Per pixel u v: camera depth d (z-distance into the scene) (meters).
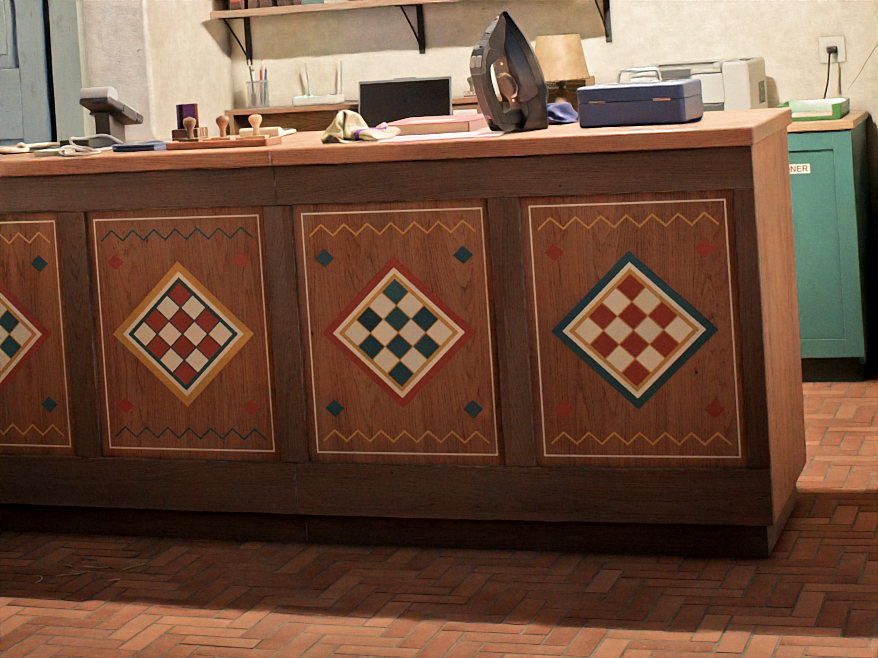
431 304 4.225
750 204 3.949
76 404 4.544
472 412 4.194
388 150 4.224
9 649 3.733
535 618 3.705
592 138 4.054
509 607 3.786
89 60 6.448
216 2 6.893
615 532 4.110
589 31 6.488
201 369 4.435
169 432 4.469
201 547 4.413
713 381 3.997
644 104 4.221
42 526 4.636
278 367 4.348
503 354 4.151
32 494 4.592
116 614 3.921
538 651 3.507
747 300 3.954
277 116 6.891
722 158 3.967
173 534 4.504
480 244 4.181
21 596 4.093
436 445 4.226
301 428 4.330
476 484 4.177
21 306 4.610
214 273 4.419
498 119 4.303
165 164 4.426
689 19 6.361
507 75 4.336
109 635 3.786
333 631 3.718
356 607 3.867
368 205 4.276
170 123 6.476
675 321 4.024
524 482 4.136
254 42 6.945
